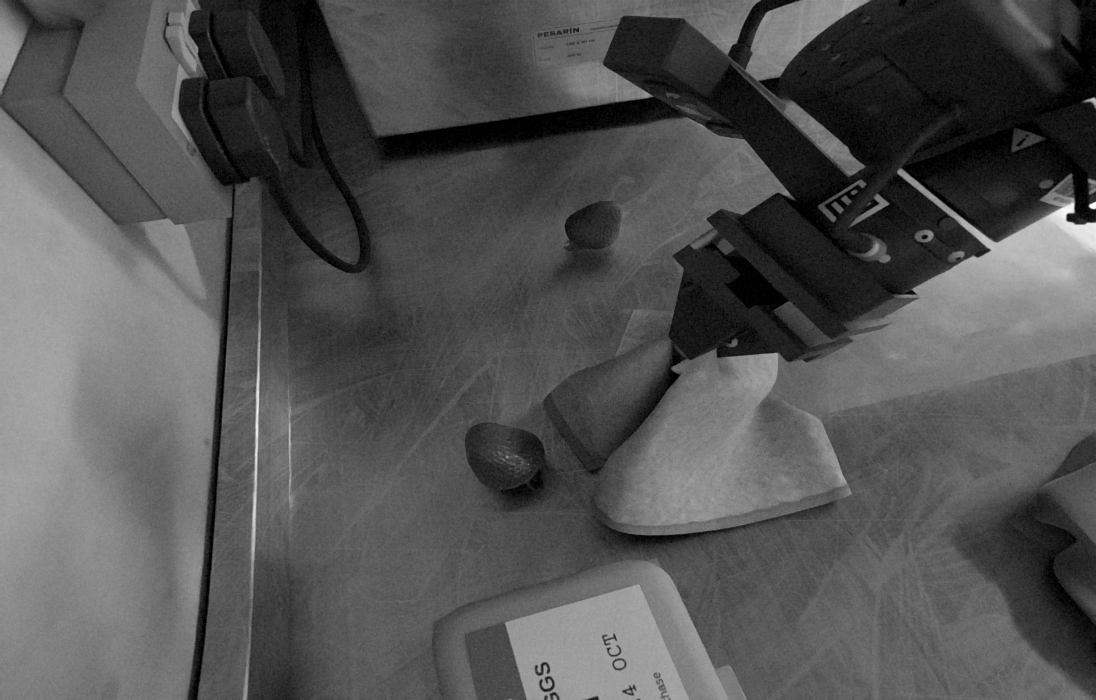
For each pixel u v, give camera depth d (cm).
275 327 45.0
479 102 58.4
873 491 38.2
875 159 26.4
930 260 27.1
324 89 68.0
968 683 32.4
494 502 38.8
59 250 28.2
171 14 33.1
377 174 58.9
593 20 54.0
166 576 29.7
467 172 58.5
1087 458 38.9
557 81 58.2
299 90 68.1
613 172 57.6
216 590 31.8
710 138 60.0
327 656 34.1
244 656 30.0
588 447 40.5
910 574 35.3
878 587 35.0
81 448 26.2
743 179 56.2
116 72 27.8
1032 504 37.3
